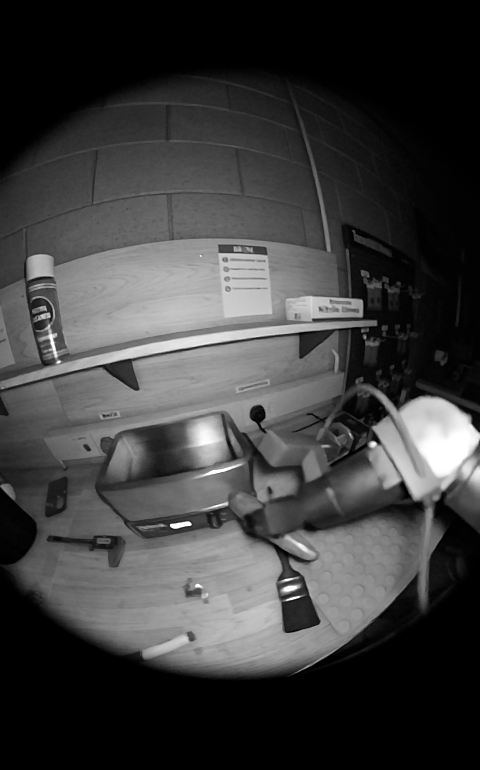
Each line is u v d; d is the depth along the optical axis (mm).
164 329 428
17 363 294
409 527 185
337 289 558
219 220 394
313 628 88
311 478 156
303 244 488
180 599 147
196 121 232
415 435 80
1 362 268
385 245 570
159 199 323
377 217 544
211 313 454
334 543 218
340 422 482
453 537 353
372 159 420
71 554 174
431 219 722
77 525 244
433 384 888
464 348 1065
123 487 199
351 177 438
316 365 625
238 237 426
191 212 363
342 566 171
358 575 146
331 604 115
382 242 559
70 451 376
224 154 311
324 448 183
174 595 152
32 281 190
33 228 217
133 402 455
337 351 643
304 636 79
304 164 378
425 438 73
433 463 62
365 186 470
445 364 856
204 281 422
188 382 491
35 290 198
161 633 86
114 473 247
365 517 248
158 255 364
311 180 409
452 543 329
